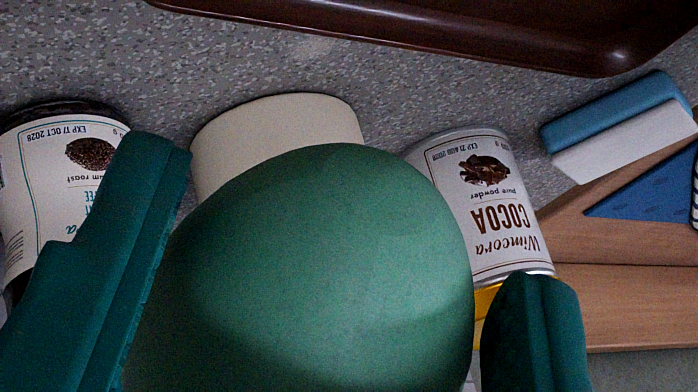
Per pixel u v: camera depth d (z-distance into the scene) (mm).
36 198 550
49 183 550
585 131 739
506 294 184
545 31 633
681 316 1169
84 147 560
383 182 166
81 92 575
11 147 560
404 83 657
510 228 703
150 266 148
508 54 620
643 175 925
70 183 551
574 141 743
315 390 163
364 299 160
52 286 137
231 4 512
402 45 573
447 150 724
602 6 624
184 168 169
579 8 619
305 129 619
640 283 1153
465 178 715
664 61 720
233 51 577
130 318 138
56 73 553
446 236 170
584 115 741
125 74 571
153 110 610
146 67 570
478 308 684
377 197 163
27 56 534
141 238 151
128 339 139
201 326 167
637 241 1094
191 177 695
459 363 176
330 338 161
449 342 171
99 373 129
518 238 701
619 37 660
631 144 750
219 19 509
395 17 571
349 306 160
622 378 1095
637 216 1008
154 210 158
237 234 167
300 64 607
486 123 735
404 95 670
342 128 635
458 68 657
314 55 602
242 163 613
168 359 172
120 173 162
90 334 132
